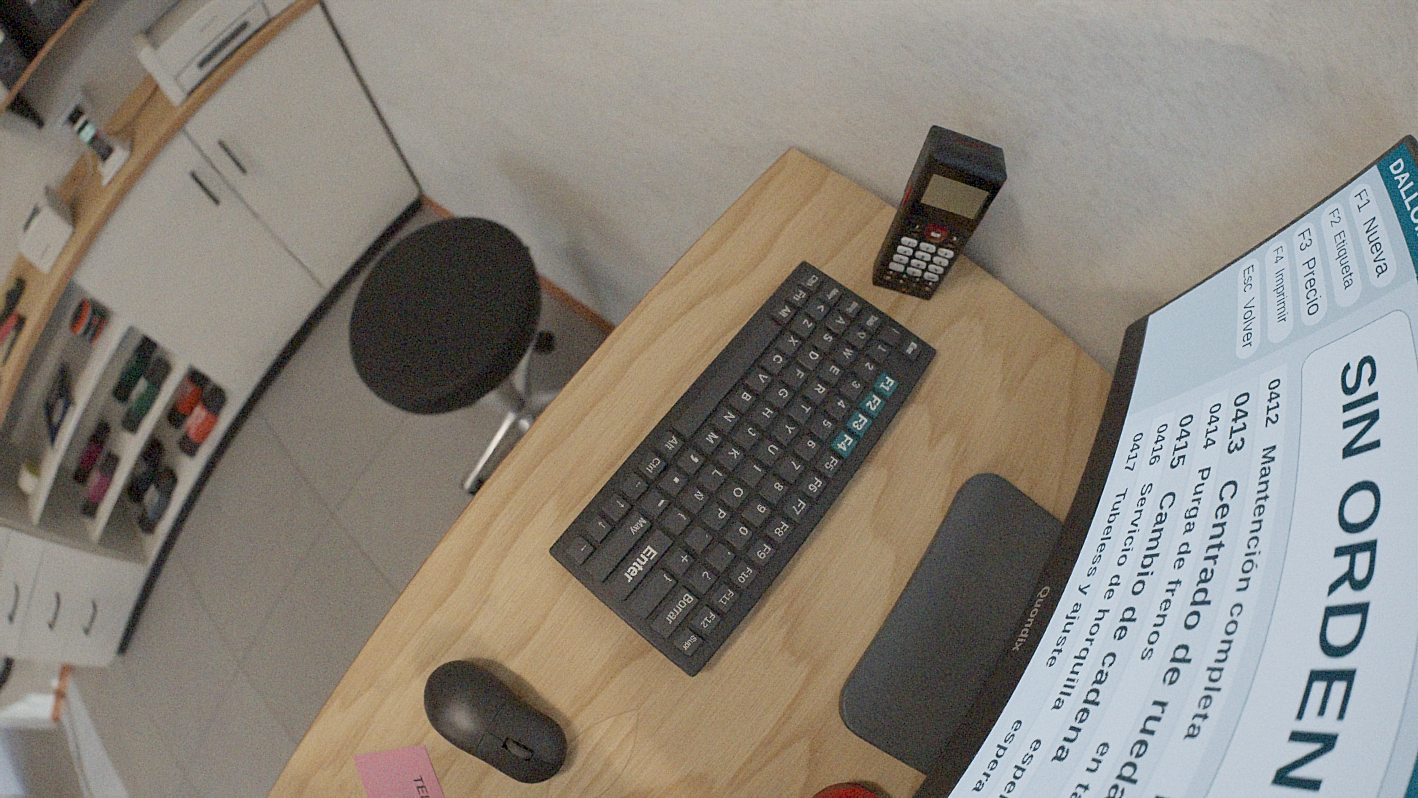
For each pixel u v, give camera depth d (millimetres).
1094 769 161
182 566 1254
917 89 378
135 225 705
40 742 898
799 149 531
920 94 381
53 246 540
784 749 357
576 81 650
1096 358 462
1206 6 152
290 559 1280
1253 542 144
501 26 620
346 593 1260
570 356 1451
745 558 379
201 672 1155
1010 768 209
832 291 441
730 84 508
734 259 471
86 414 981
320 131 1049
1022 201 396
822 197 493
